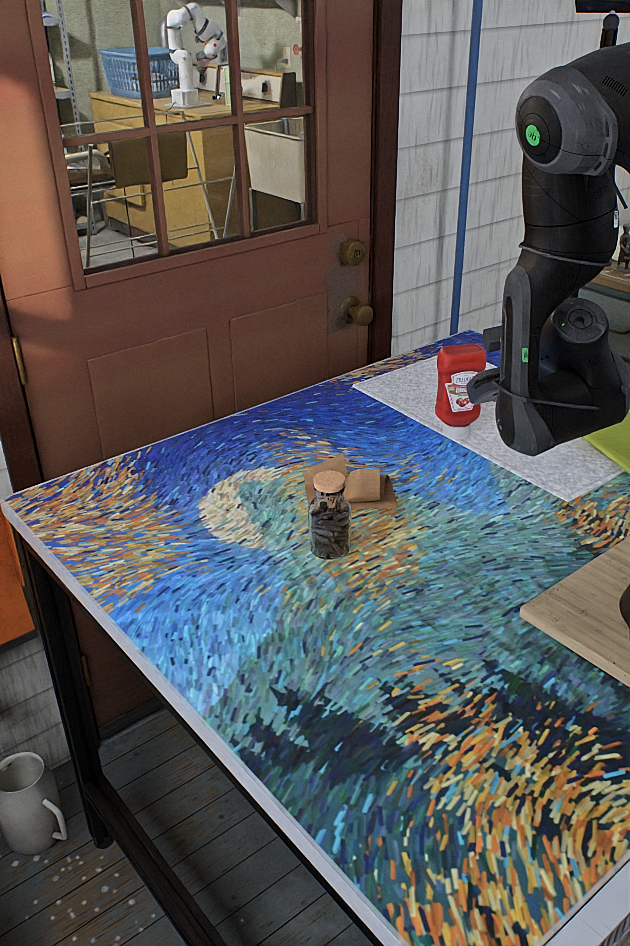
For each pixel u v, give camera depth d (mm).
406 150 1917
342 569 1204
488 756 916
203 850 1807
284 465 1457
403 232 2014
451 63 1898
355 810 861
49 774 1779
